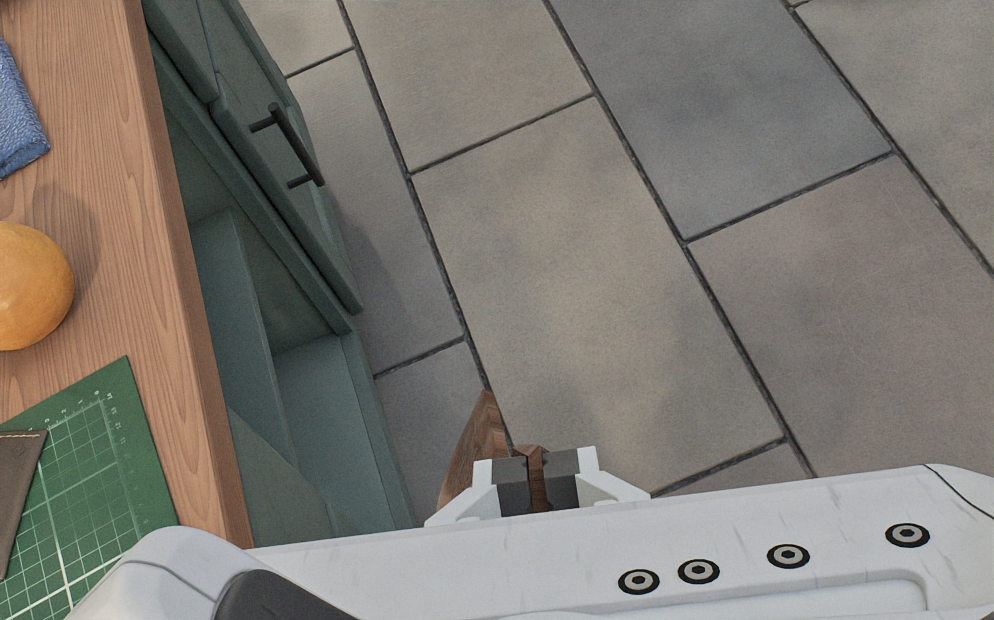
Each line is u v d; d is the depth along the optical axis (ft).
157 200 2.056
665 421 4.099
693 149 4.730
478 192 4.903
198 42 3.226
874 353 4.034
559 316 4.456
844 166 4.492
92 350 1.901
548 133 4.982
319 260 3.969
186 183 3.374
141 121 2.183
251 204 3.487
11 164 2.177
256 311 3.269
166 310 1.907
